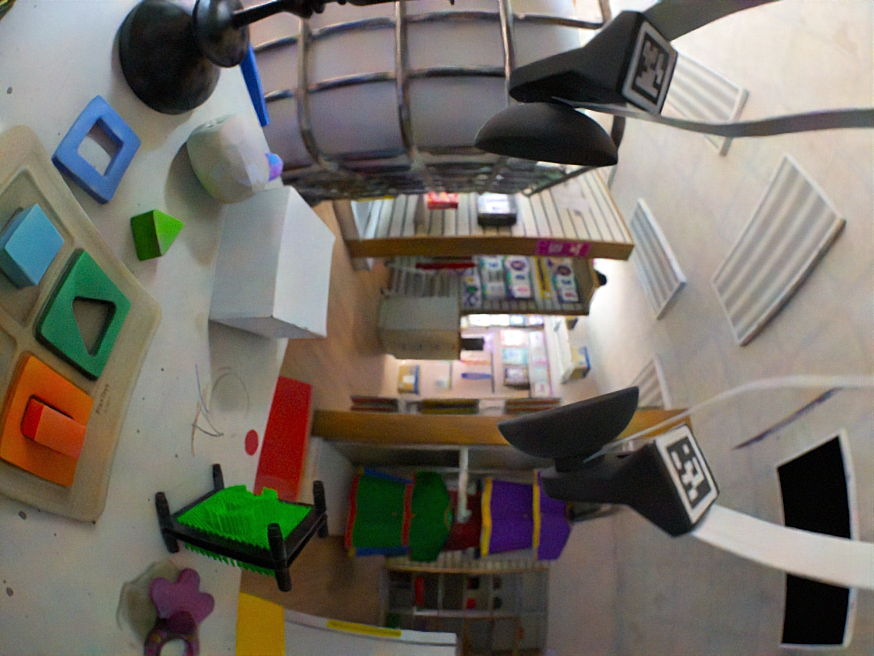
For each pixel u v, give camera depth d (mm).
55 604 83
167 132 208
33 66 58
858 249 715
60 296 122
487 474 2567
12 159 68
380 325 3544
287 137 655
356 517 1983
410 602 3498
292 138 659
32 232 86
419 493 2051
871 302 664
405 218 2577
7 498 78
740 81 1272
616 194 3893
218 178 246
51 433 103
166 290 241
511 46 496
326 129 644
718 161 1838
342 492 2199
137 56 133
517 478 2132
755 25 837
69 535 119
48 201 104
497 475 2597
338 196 1398
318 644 625
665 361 2977
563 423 71
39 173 92
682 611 1897
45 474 103
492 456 2058
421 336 3534
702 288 2329
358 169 944
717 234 2042
